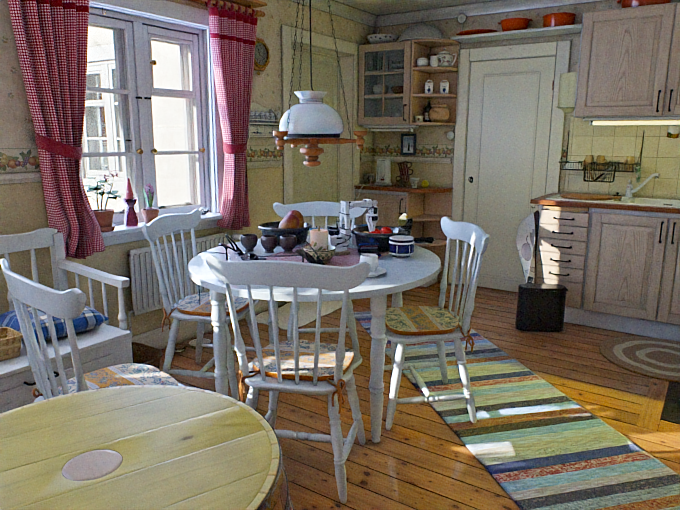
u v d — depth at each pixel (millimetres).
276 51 4199
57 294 1585
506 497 2146
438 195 5169
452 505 2096
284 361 2235
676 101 3768
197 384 3104
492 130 4826
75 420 888
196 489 717
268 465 770
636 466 2341
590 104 4064
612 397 2976
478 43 4765
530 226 4203
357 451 2452
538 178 4680
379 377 2444
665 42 3743
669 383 3145
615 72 3936
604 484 2218
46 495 703
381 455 2422
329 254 2643
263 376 2102
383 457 2407
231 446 816
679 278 3687
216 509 678
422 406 2865
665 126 4107
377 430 2499
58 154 2781
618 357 3500
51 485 723
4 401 2157
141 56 3313
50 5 2705
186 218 3175
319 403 2891
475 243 2632
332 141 2595
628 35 3855
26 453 795
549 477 2262
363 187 5207
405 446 2494
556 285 3994
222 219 3812
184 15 3447
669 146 4114
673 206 3679
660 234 3664
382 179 5198
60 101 2755
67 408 927
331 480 2244
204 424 878
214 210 3886
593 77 4020
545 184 4657
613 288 3918
